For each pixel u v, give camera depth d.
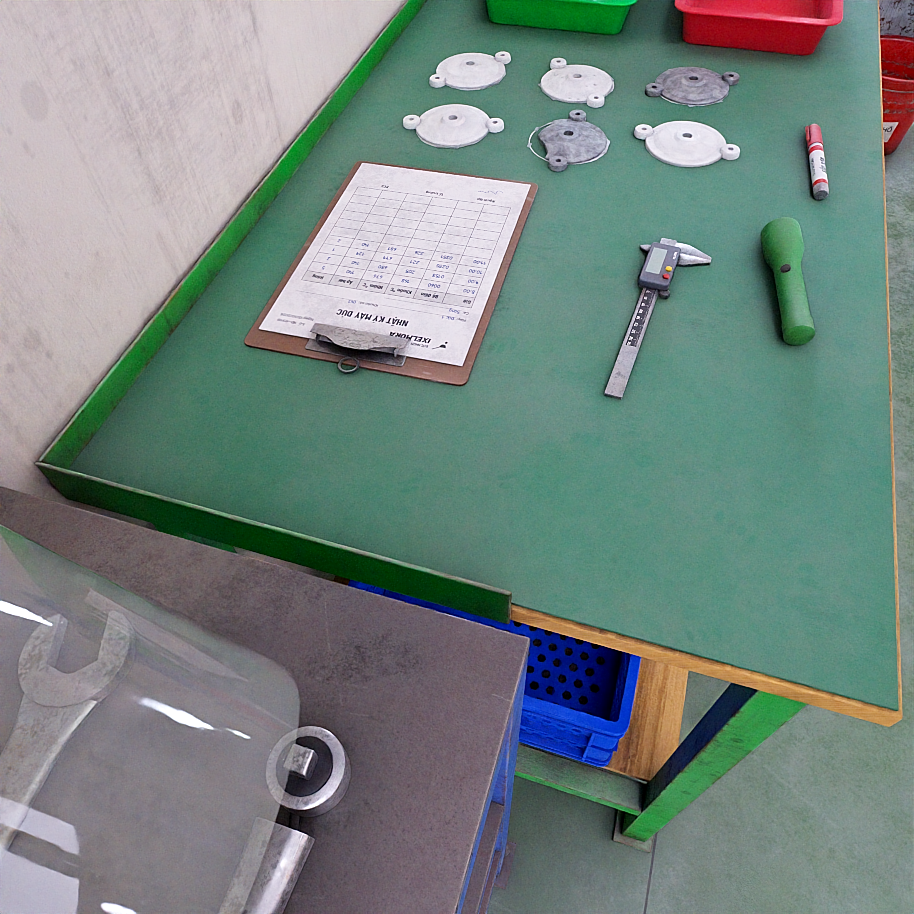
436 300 0.724
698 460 0.603
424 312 0.714
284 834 0.358
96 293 0.617
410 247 0.775
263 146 0.808
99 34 0.558
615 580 0.542
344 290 0.738
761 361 0.665
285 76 0.818
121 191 0.618
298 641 0.439
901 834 1.192
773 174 0.834
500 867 1.099
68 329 0.596
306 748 0.366
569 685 1.109
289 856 0.353
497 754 0.396
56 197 0.554
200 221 0.731
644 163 0.857
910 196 2.186
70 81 0.542
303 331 0.705
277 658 0.433
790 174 0.833
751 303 0.711
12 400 0.559
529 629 1.181
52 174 0.546
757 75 0.966
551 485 0.594
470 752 0.397
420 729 0.406
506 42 1.047
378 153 0.890
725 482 0.589
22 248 0.536
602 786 1.053
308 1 0.828
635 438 0.619
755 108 0.918
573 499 0.585
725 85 0.946
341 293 0.735
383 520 0.580
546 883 1.170
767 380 0.652
